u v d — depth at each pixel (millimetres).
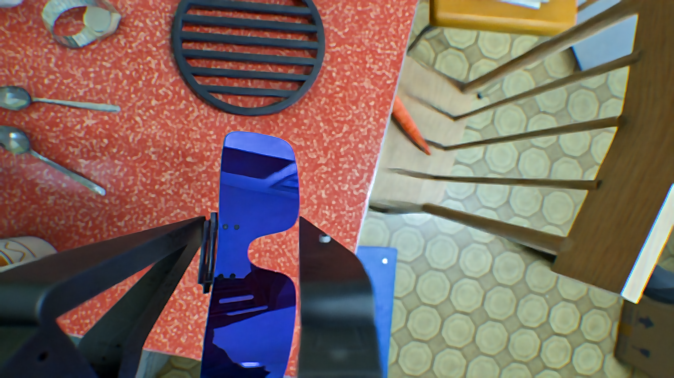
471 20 669
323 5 358
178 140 346
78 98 336
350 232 364
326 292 71
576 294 1200
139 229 344
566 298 1196
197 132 348
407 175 666
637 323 1151
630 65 346
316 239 107
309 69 357
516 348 1182
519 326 1181
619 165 323
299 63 339
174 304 348
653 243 264
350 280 74
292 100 338
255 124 353
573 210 1193
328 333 69
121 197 342
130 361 98
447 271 1154
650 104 317
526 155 1174
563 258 333
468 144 588
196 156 348
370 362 63
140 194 343
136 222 343
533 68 1171
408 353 1146
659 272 786
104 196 340
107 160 340
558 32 696
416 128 643
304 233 115
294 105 356
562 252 338
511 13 670
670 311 1058
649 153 298
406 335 1144
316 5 357
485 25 680
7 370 61
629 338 1169
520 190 1174
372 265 1115
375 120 365
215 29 348
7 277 72
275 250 357
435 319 1152
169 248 115
